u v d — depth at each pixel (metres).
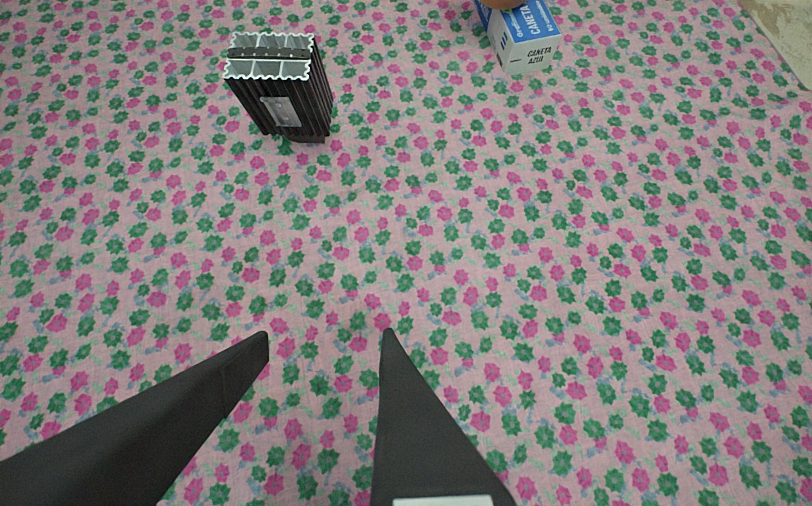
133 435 0.080
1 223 0.336
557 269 0.326
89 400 0.287
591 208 0.347
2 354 0.298
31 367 0.295
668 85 0.397
